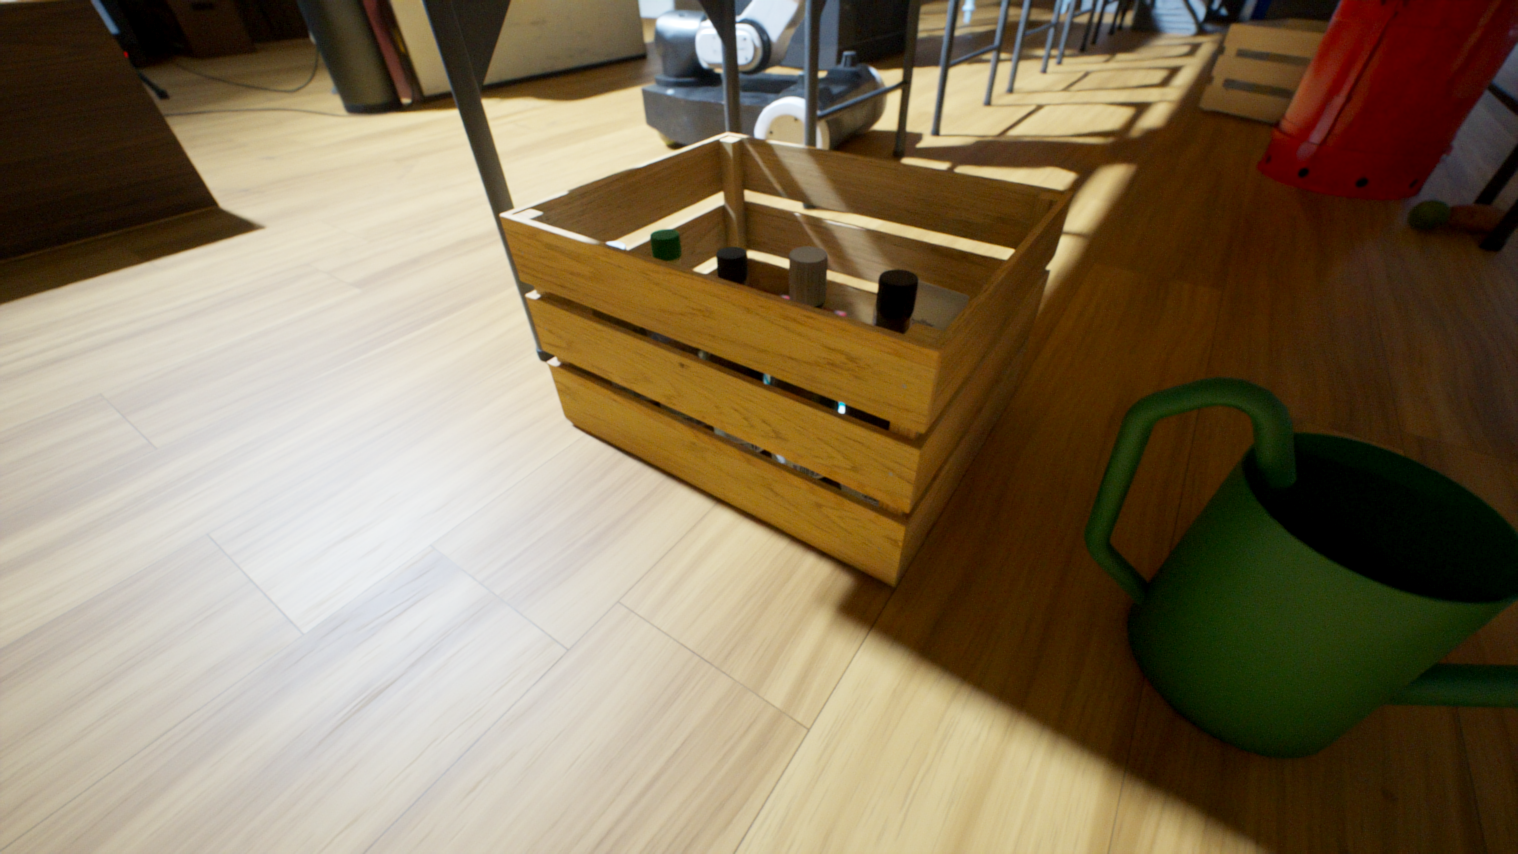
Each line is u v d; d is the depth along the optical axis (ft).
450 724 1.679
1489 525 1.331
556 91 8.526
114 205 4.414
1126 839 1.452
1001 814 1.495
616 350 2.138
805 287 1.741
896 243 2.703
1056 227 2.142
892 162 2.510
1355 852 1.427
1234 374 2.961
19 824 1.498
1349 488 1.578
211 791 1.552
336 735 1.659
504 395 2.882
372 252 4.210
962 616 1.929
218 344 3.270
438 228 4.546
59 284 3.862
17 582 2.065
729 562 2.103
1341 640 1.281
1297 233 4.319
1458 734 1.633
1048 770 1.573
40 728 1.681
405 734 1.659
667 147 6.223
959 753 1.607
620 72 9.664
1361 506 1.577
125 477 2.465
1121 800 1.517
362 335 3.330
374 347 3.231
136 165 4.435
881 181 2.580
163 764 1.604
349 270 3.985
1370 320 3.355
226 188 5.326
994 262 2.497
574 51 9.486
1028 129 6.652
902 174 2.510
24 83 3.895
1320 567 1.241
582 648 1.854
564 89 8.632
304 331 3.370
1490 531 1.328
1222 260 3.980
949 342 1.417
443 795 1.540
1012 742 1.628
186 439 2.649
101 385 2.978
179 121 7.321
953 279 2.643
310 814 1.509
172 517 2.292
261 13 12.580
